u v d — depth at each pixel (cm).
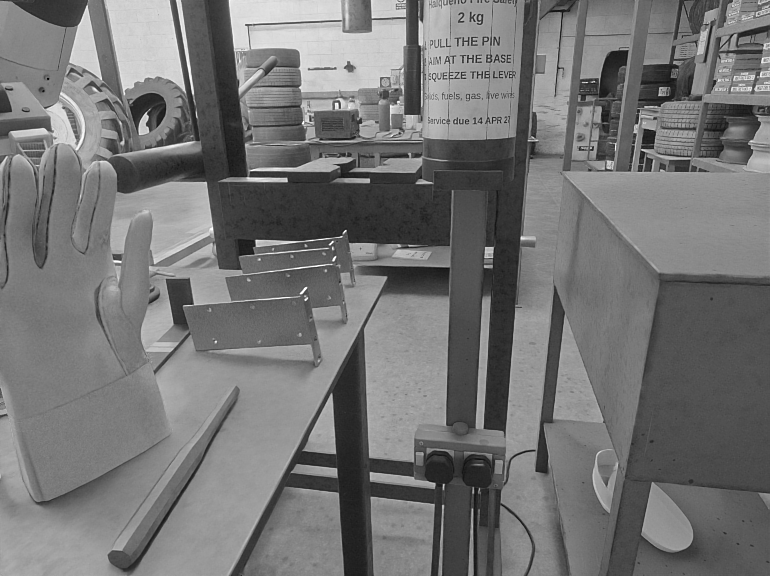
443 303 285.9
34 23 51.1
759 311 57.1
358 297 76.4
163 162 99.7
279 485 40.2
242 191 106.3
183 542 34.9
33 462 37.5
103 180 36.8
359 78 947.2
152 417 44.2
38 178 32.8
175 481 38.3
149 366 43.7
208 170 111.4
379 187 100.9
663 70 518.7
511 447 169.3
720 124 378.1
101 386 39.9
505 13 52.5
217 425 45.8
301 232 107.2
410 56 57.9
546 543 133.1
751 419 61.7
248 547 34.9
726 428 62.7
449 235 101.8
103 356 39.7
